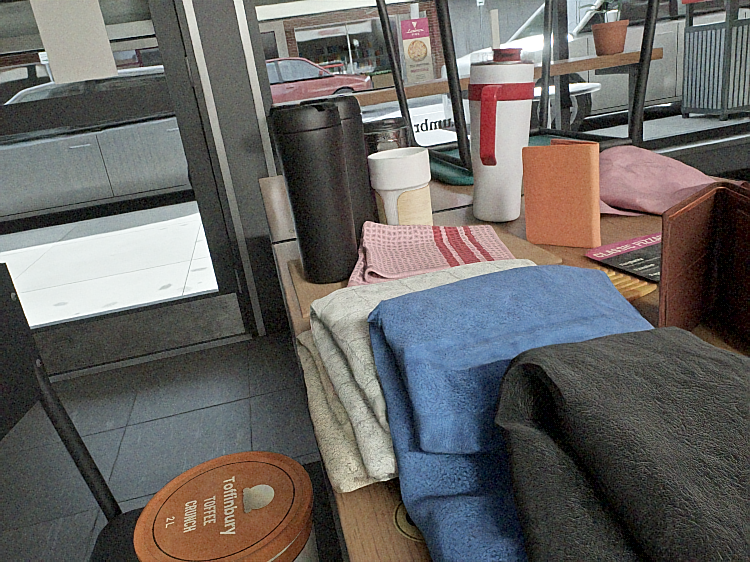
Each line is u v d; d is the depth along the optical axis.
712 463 0.244
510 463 0.266
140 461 1.722
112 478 1.663
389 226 0.758
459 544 0.268
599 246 0.693
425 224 0.782
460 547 0.266
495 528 0.275
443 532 0.278
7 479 1.730
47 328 2.278
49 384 0.748
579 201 0.687
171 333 2.391
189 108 2.151
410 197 0.761
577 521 0.237
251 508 0.586
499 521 0.280
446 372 0.324
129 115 2.115
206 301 2.383
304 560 0.579
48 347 2.299
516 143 0.802
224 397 2.011
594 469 0.244
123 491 1.600
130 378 2.251
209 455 1.703
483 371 0.325
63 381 2.309
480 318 0.366
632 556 0.228
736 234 0.438
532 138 1.460
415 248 0.740
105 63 2.065
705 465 0.242
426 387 0.313
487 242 0.724
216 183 2.235
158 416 1.952
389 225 0.761
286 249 0.881
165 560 0.536
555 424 0.284
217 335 2.436
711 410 0.269
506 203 0.832
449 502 0.292
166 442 1.798
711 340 0.461
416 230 0.758
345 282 0.694
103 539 0.766
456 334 0.356
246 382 2.091
